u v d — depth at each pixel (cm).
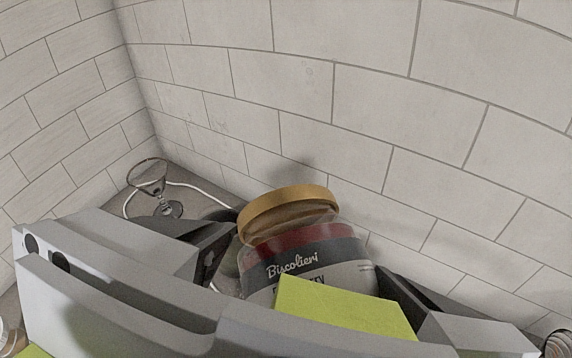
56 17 32.0
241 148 43.7
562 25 11.2
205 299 5.5
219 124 43.2
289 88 30.7
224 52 32.7
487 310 32.0
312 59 26.5
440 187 26.5
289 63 28.4
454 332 6.6
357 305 5.1
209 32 31.9
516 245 23.9
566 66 12.6
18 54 29.2
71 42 36.4
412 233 32.9
